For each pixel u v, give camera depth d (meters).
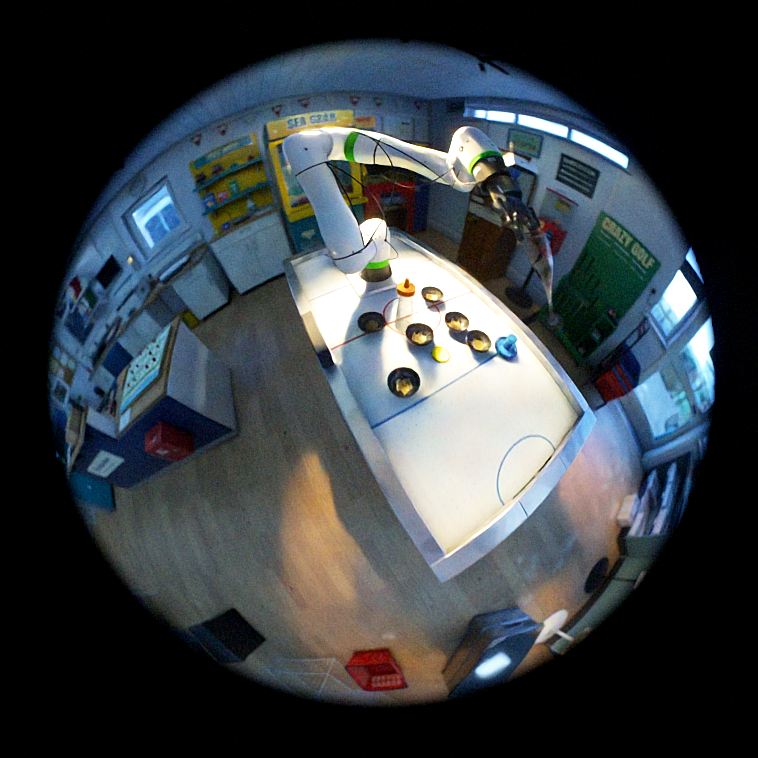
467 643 0.366
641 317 0.680
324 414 1.347
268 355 1.618
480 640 0.322
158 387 0.649
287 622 0.536
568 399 0.530
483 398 0.560
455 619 0.564
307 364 1.553
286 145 0.253
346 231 0.494
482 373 0.601
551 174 0.781
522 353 0.635
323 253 1.006
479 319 0.717
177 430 0.818
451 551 0.336
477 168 0.257
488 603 0.597
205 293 1.701
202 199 1.038
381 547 0.910
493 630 0.348
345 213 0.462
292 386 1.461
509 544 0.824
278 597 0.661
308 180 0.355
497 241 1.564
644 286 0.536
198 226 1.303
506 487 0.426
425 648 0.422
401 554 0.881
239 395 1.433
